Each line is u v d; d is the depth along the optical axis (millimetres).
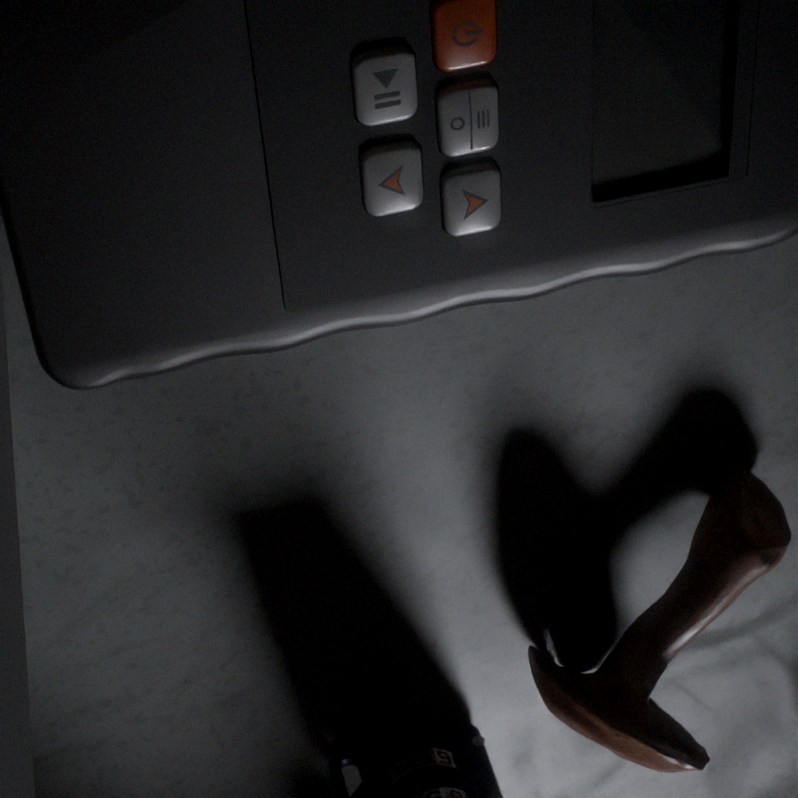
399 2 223
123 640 326
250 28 220
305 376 298
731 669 375
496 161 241
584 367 312
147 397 293
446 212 243
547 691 335
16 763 115
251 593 327
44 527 305
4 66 216
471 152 238
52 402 289
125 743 344
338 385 301
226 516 313
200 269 241
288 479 311
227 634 332
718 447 333
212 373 293
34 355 282
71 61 217
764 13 237
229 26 220
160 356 248
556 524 335
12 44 214
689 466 334
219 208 236
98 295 239
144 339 246
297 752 358
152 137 227
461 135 236
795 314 316
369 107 230
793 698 387
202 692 340
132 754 346
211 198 234
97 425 294
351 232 243
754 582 359
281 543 321
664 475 334
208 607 326
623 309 306
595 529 338
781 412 331
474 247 249
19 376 284
